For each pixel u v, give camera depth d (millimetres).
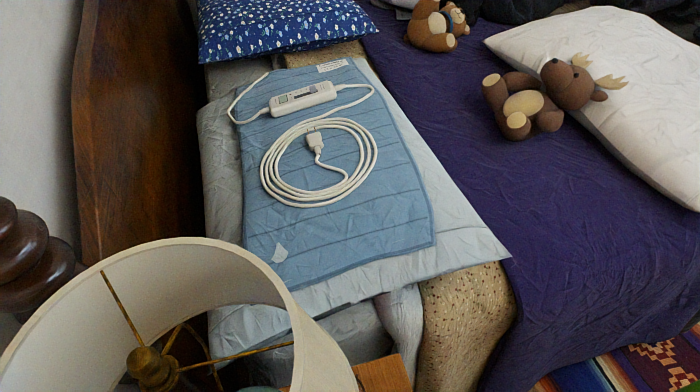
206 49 999
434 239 598
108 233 491
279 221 631
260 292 409
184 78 1249
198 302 425
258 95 905
